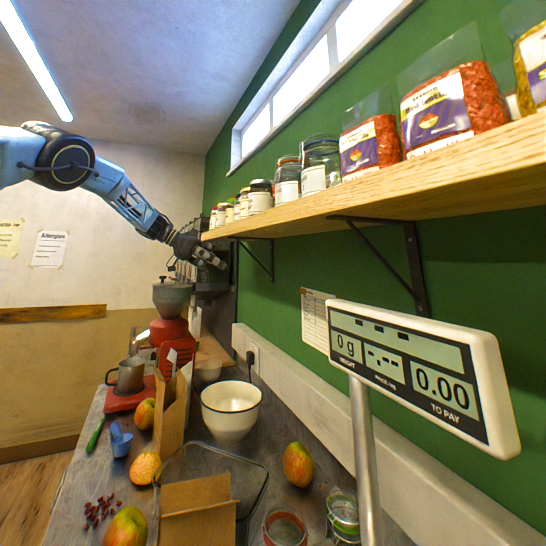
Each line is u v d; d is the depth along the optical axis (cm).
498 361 26.8
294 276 92.5
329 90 85.5
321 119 87.9
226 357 138.8
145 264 242.0
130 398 90.7
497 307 39.2
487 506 35.7
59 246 222.3
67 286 217.4
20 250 212.5
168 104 192.9
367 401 39.5
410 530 41.2
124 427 80.9
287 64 129.3
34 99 189.4
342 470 60.1
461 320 43.3
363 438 38.2
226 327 151.1
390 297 56.1
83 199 237.6
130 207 74.2
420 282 49.5
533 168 21.3
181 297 105.2
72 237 227.3
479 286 41.5
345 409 57.9
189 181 276.6
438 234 48.3
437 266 47.8
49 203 227.7
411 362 32.3
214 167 240.1
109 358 215.1
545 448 33.1
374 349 37.3
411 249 51.9
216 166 232.6
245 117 179.6
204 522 36.4
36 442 187.4
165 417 69.9
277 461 68.5
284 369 80.4
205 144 261.9
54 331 207.2
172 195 266.7
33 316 203.5
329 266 75.7
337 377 67.8
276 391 83.3
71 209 232.4
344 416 56.2
